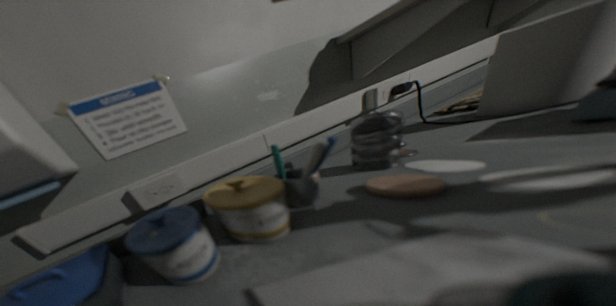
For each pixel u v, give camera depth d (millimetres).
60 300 207
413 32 339
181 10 287
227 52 332
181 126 345
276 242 255
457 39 541
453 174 255
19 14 231
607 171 180
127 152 328
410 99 561
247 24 327
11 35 235
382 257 173
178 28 294
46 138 249
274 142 402
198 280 232
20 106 243
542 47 295
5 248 316
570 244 139
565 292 68
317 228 252
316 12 364
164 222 252
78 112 283
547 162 217
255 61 355
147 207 324
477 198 205
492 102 365
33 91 260
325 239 229
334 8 374
